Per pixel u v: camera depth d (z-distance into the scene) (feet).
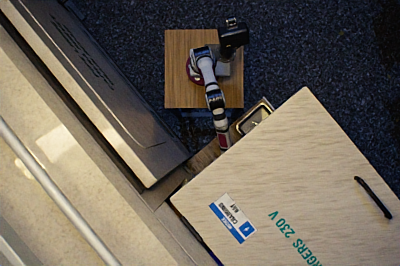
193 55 6.224
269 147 4.395
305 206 4.402
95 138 4.006
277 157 4.393
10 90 3.710
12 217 3.674
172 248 3.815
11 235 3.182
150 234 3.738
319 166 4.347
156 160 4.658
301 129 4.337
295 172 4.384
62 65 4.131
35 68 4.002
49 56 4.124
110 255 3.175
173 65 7.294
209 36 7.279
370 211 4.321
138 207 3.822
